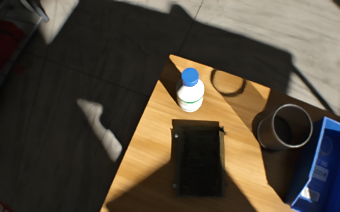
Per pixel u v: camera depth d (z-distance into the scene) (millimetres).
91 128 1410
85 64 1556
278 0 1589
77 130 1414
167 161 471
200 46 1514
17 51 1559
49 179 1333
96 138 1387
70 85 1517
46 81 1548
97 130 1402
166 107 506
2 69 1526
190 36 1545
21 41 1586
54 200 1290
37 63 1607
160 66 1495
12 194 1320
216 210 432
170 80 524
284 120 465
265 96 493
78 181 1316
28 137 1432
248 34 1514
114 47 1574
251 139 468
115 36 1603
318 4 1555
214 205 435
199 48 1510
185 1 1646
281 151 454
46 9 1779
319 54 1425
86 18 1687
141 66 1507
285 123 468
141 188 458
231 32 1529
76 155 1366
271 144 414
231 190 441
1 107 1527
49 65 1588
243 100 495
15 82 1579
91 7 1719
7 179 1354
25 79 1576
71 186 1310
